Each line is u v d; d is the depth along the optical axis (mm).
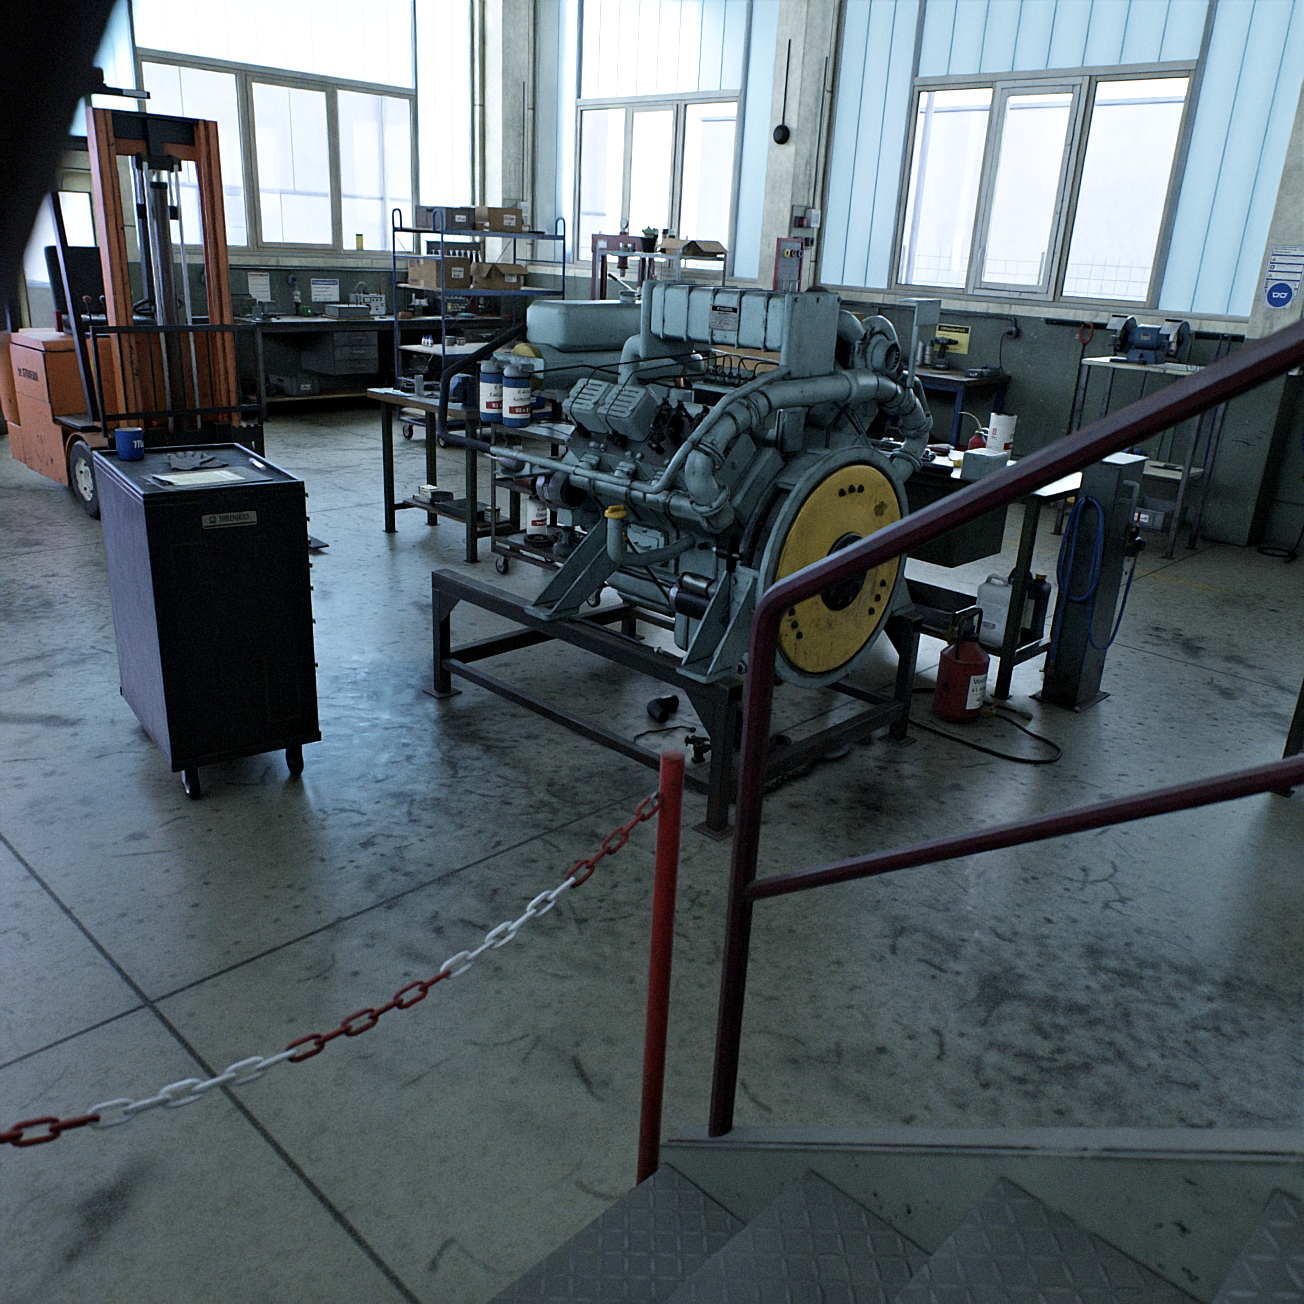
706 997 2728
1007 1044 2620
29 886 3031
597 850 3356
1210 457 7119
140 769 3699
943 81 8608
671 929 1910
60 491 7276
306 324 10145
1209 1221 1272
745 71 9850
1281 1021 2751
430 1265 1985
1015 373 8645
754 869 1725
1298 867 3468
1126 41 7687
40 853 3188
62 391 6781
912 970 2872
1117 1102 2457
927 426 3872
